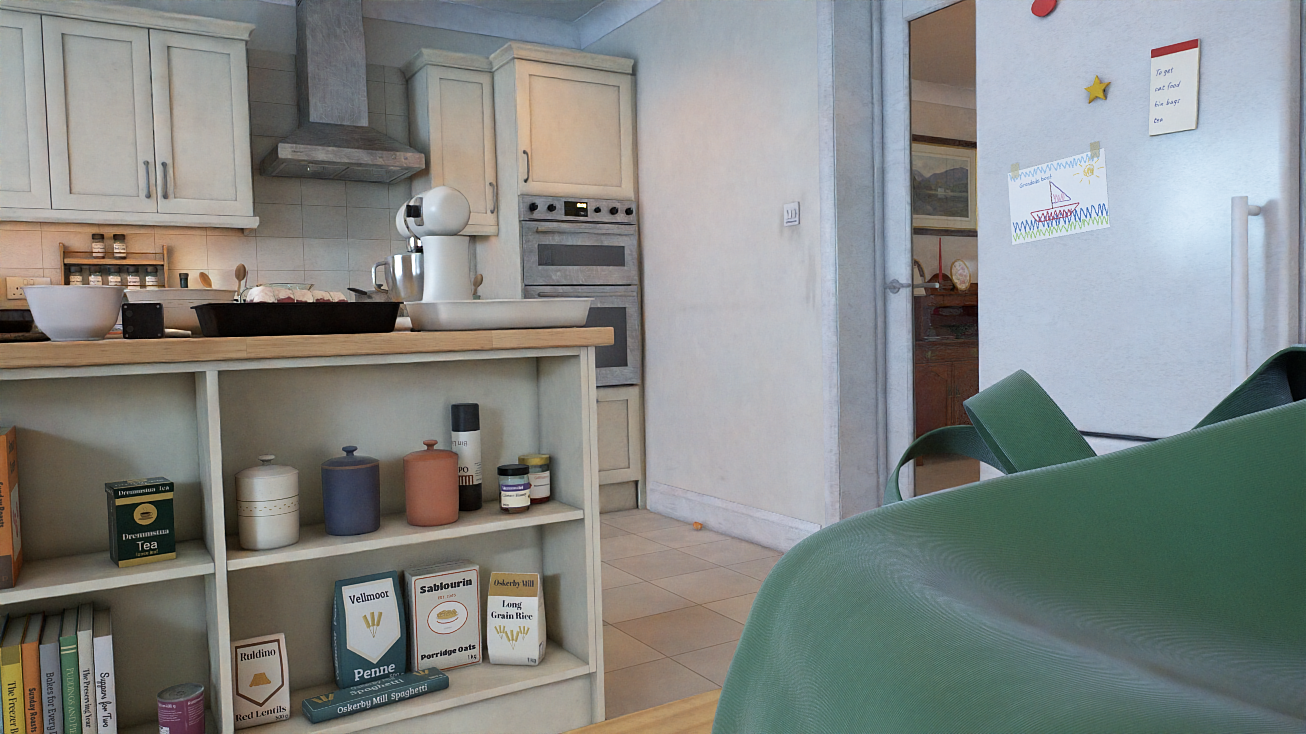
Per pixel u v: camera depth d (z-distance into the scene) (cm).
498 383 210.9
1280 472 25.2
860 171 330.3
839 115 324.3
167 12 353.2
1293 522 24.9
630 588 313.2
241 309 164.9
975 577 25.0
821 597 24.8
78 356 146.5
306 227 415.0
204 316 173.8
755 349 368.5
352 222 425.5
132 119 351.7
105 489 163.6
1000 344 190.0
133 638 173.6
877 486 338.7
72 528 168.0
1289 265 144.3
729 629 268.9
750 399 372.8
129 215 351.3
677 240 414.3
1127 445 167.5
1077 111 172.9
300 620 189.4
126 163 351.0
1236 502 25.4
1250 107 147.1
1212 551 25.4
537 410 216.2
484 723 189.7
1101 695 17.6
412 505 185.0
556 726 198.4
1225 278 151.5
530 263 408.6
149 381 173.9
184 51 360.4
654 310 434.2
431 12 440.8
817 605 24.7
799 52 337.8
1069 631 22.9
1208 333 154.2
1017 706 17.9
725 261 383.4
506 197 420.1
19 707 147.5
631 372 437.4
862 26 329.0
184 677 178.3
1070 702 17.5
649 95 429.4
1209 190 153.1
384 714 175.9
